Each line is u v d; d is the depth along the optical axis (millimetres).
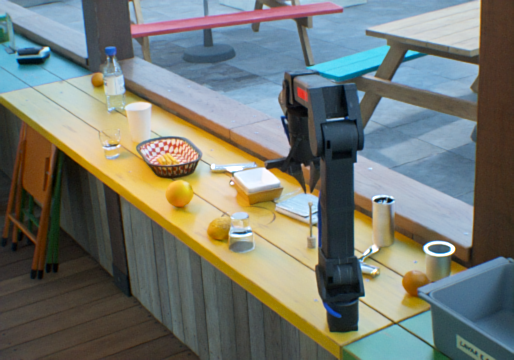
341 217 1605
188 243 2099
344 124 1551
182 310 3321
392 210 1959
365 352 1603
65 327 3551
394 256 1939
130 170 2486
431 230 1939
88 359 3331
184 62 7265
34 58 3628
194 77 6835
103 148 2663
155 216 2233
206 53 7220
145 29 6385
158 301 3506
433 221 1975
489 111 1710
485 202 1782
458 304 1624
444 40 4463
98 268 4011
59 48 3729
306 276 1877
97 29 3336
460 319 1492
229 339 3024
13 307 3715
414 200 2084
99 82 3257
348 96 1554
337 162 1557
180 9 9264
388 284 1827
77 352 3378
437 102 4750
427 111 5822
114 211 3652
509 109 1664
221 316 3033
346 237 1623
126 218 3585
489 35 1660
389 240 1980
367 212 2161
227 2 9254
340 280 1649
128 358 3328
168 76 3171
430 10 8661
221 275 2952
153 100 3076
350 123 1553
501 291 1676
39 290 3843
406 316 1709
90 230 4024
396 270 1881
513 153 1683
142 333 3487
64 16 9281
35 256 3859
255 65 7065
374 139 5382
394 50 4935
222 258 1971
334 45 7537
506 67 1644
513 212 1721
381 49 5537
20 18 4291
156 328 3517
